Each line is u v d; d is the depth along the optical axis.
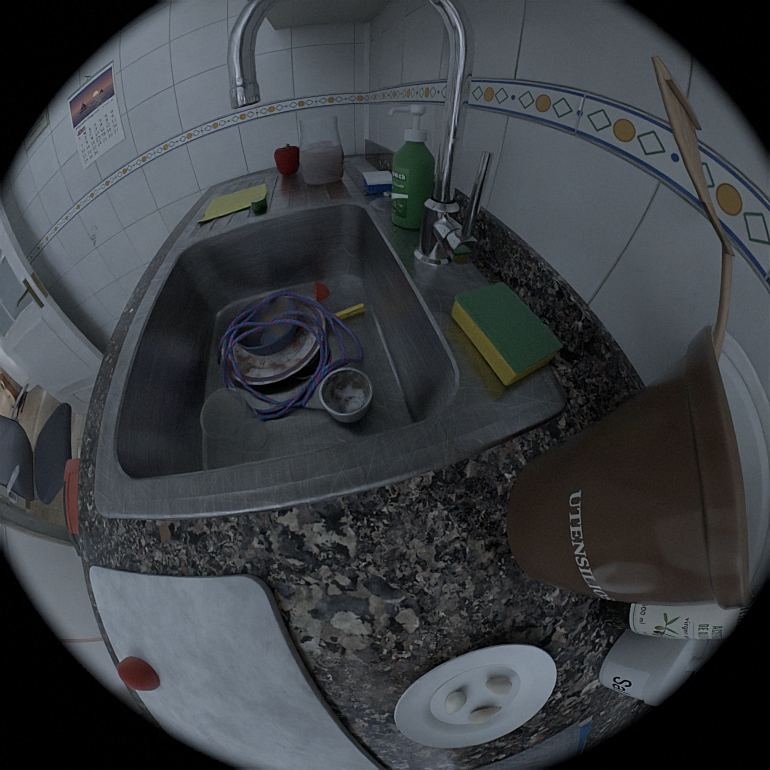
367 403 0.322
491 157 0.153
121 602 0.061
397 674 0.085
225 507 0.143
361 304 0.481
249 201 0.466
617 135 0.090
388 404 0.386
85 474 0.125
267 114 0.496
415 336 0.305
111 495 0.124
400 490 0.165
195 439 0.311
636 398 0.083
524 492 0.141
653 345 0.135
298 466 0.168
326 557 0.136
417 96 0.318
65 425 0.512
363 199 0.430
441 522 0.153
